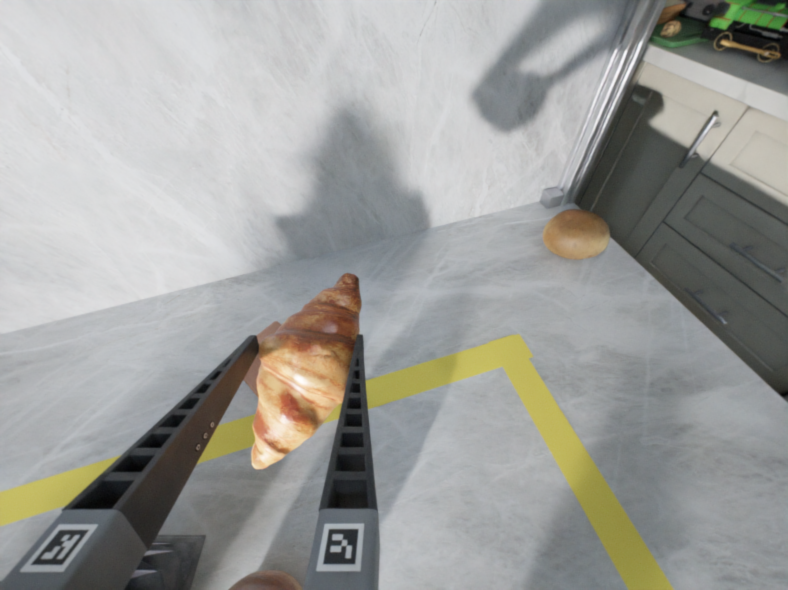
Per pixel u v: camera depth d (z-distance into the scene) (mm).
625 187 1065
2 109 316
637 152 995
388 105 418
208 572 317
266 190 456
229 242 502
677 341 440
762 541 310
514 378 420
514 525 327
